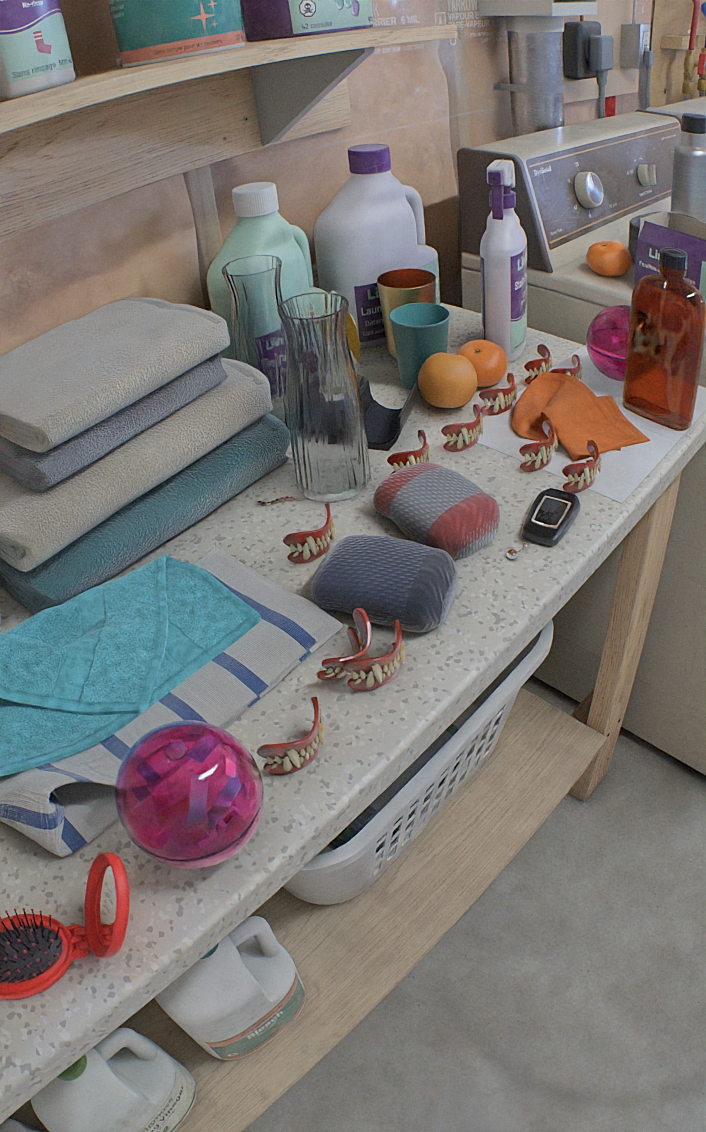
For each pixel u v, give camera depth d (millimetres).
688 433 841
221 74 835
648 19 1499
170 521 762
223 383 794
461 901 1081
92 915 477
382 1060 1098
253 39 751
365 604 652
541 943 1220
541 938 1227
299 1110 1044
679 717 1366
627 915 1230
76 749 580
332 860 877
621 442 831
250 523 797
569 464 758
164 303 803
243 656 646
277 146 970
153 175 844
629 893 1262
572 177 1090
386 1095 1050
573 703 1608
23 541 659
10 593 757
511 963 1201
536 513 738
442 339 917
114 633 662
